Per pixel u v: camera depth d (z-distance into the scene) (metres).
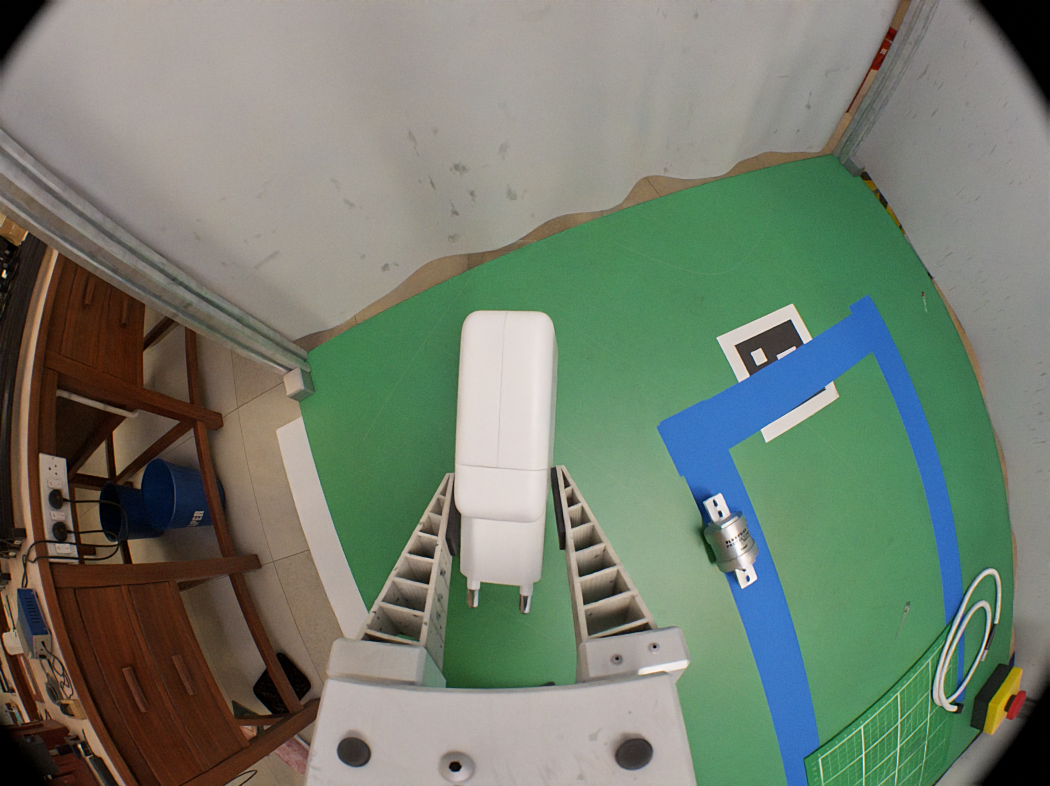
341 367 0.298
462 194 0.241
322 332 1.341
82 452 0.877
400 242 0.274
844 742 0.159
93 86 0.054
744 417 0.252
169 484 1.125
